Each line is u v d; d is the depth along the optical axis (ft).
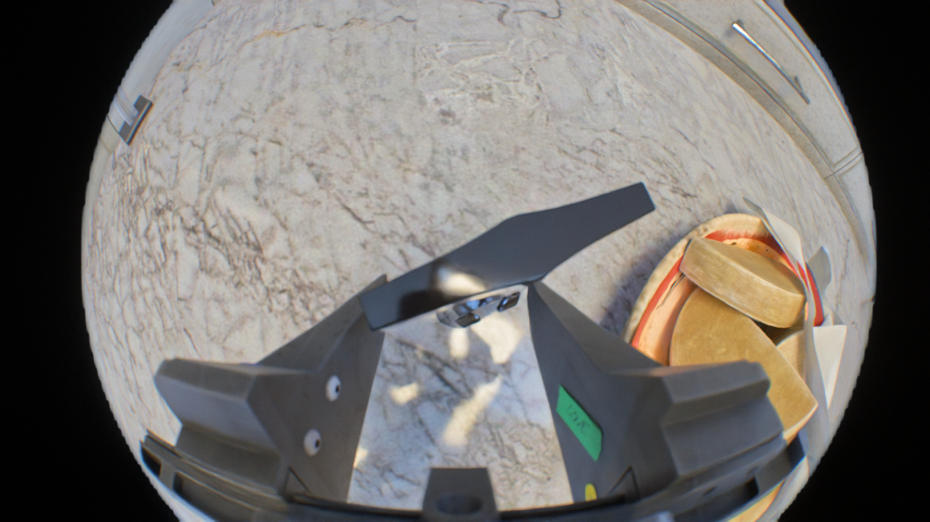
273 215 0.820
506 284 0.294
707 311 0.683
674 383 0.167
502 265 0.297
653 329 0.745
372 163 0.874
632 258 0.899
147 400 0.648
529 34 1.023
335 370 0.262
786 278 0.632
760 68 1.149
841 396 0.921
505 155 0.917
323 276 0.806
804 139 1.283
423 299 0.285
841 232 1.099
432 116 0.919
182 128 0.835
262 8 0.964
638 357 0.256
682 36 1.309
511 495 0.745
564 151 0.939
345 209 0.844
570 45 1.033
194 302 0.746
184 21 2.179
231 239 0.794
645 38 1.098
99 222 0.714
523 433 0.782
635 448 0.188
